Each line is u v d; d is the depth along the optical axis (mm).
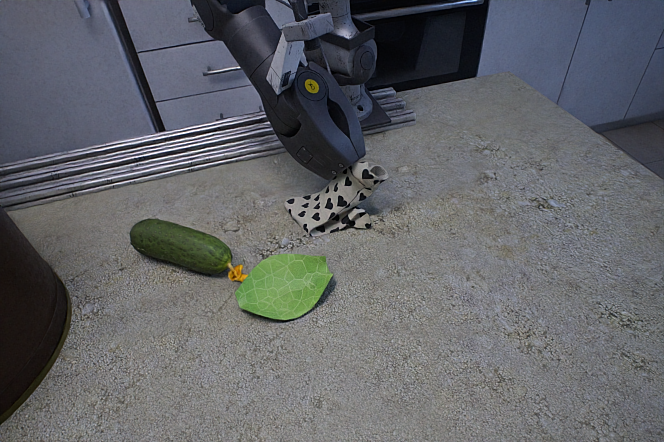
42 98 1191
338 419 387
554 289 476
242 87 1331
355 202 546
